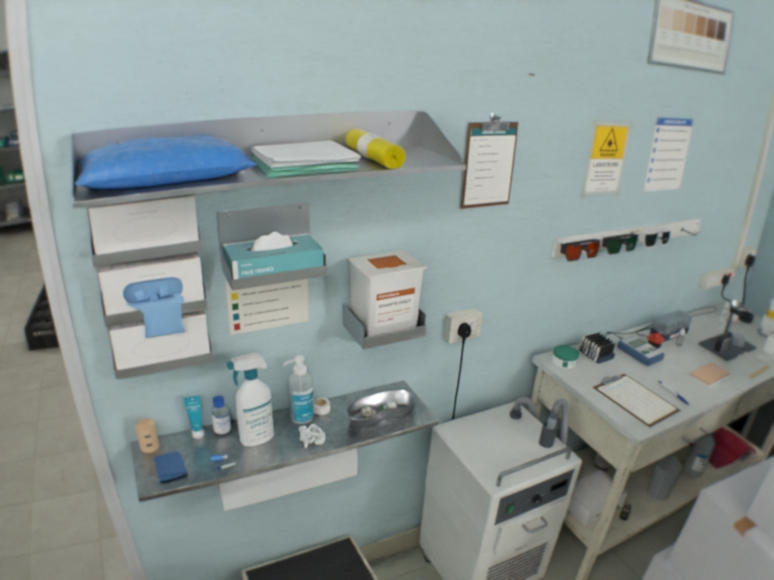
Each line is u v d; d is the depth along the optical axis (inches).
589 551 70.10
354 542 73.18
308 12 45.47
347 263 57.66
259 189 50.41
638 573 77.58
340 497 71.85
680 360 74.71
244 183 41.01
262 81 46.41
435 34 51.16
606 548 71.25
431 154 52.01
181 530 62.92
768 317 80.78
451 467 66.72
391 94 51.95
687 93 69.02
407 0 48.59
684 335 81.28
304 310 57.74
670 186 74.86
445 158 50.70
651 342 77.50
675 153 72.59
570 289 74.13
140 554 61.81
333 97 49.71
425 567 79.48
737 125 76.61
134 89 42.16
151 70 42.12
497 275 67.27
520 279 69.23
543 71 58.00
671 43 63.89
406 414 61.67
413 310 57.39
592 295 76.72
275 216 52.07
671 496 79.42
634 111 66.10
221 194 49.07
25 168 40.49
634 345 75.54
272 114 48.02
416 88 52.75
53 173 41.96
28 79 37.88
